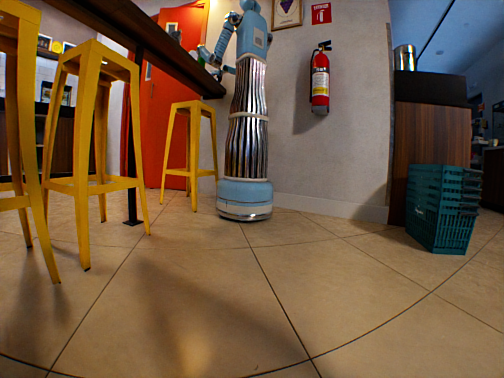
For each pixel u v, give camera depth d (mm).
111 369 261
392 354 330
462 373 221
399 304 493
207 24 2069
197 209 1525
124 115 2455
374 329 419
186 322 438
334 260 821
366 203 1444
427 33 2490
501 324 276
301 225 1312
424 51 2995
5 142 1208
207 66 2099
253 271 722
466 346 274
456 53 2606
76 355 253
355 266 760
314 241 1042
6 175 1249
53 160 1786
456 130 1042
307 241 1039
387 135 1339
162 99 2132
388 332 396
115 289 490
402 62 1264
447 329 346
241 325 454
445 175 752
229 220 1324
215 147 1739
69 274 478
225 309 507
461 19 1839
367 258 826
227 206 1284
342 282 650
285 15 1677
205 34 2068
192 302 516
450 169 739
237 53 1365
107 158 2601
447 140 1085
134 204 1051
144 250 768
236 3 1950
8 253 430
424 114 1167
